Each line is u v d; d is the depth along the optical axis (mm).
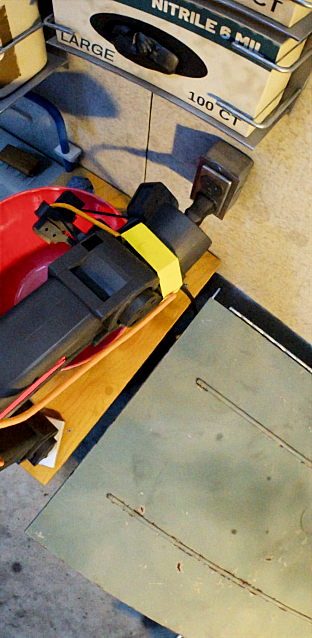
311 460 669
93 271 316
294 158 430
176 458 662
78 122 657
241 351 709
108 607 1372
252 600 604
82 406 680
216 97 328
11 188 814
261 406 688
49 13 427
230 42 263
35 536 618
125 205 770
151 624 1360
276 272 666
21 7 369
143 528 631
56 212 423
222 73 298
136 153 636
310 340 778
